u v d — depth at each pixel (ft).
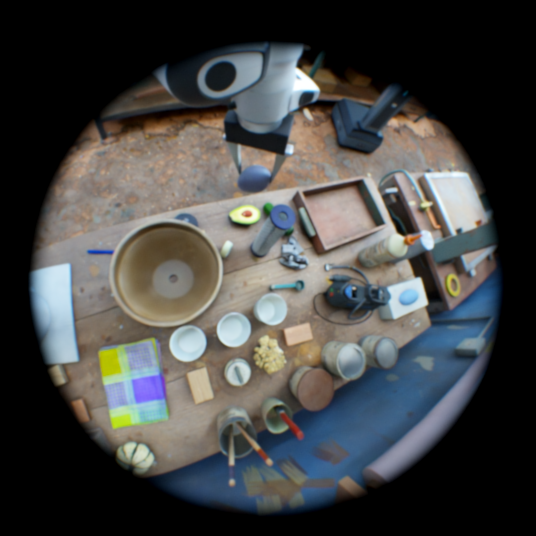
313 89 0.875
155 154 5.133
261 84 0.717
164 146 5.244
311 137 6.756
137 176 4.897
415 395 1.838
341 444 1.630
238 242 2.362
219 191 5.431
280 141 1.044
